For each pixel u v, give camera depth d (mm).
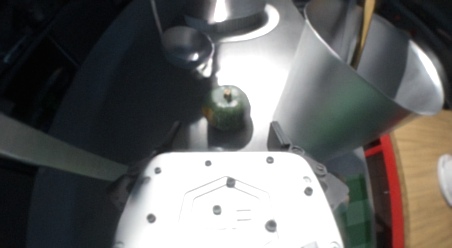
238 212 56
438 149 178
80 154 112
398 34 86
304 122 135
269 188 65
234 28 335
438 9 492
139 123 257
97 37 1625
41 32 881
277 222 50
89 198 205
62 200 203
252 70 286
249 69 287
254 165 77
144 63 324
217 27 331
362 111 77
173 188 65
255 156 83
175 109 262
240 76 281
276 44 316
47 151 78
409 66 86
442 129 194
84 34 1389
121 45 379
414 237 129
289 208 55
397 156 199
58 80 1194
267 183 67
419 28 493
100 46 403
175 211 55
